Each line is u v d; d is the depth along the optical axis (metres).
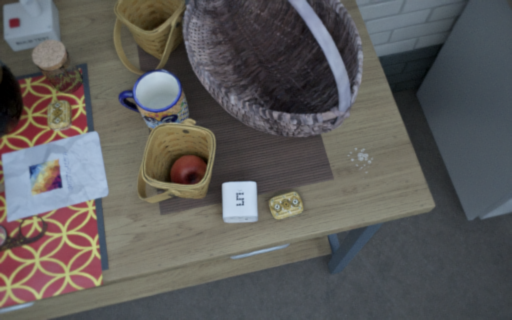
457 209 1.813
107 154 0.928
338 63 0.671
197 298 1.692
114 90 0.984
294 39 0.994
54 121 0.929
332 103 0.919
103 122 0.955
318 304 1.682
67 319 1.667
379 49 1.678
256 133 0.939
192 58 0.803
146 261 0.847
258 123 0.806
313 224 0.871
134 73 0.999
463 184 1.773
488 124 1.530
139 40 0.949
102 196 0.890
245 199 0.825
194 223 0.874
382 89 0.980
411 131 1.941
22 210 0.878
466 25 1.535
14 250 0.852
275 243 0.862
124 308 1.681
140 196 0.851
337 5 0.834
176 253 0.852
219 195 0.890
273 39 0.998
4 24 0.996
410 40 1.672
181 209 0.880
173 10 0.978
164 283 1.568
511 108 1.397
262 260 1.596
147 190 0.899
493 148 1.531
